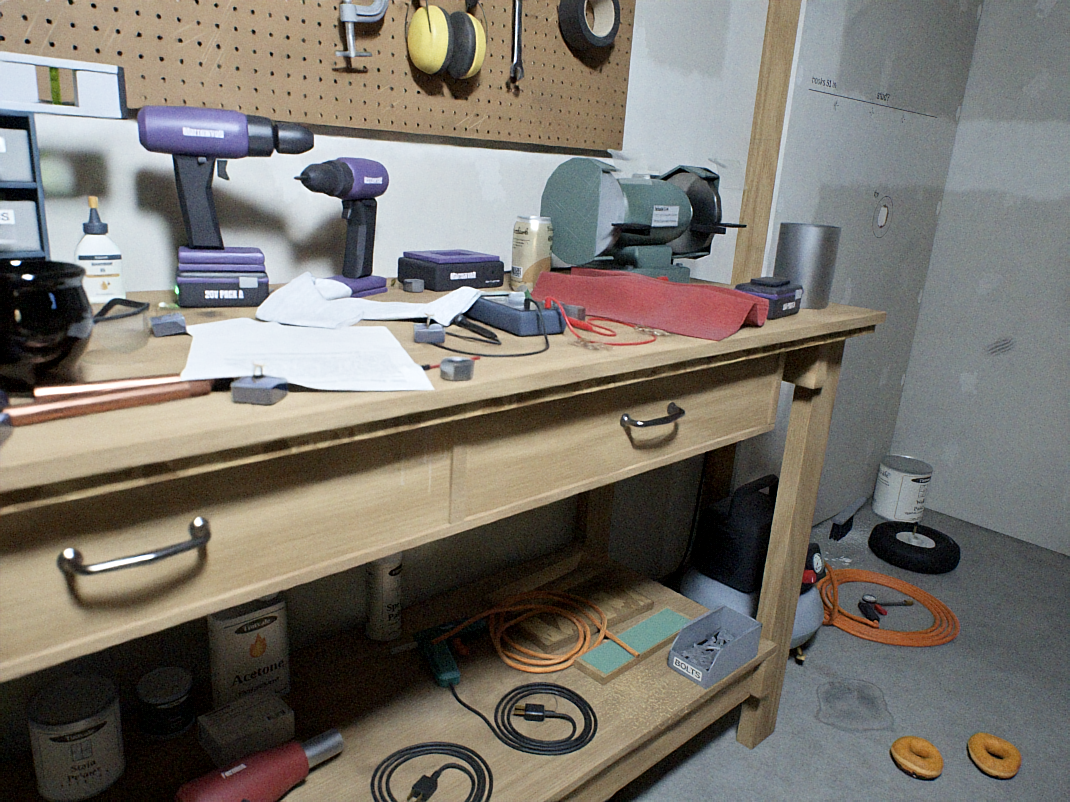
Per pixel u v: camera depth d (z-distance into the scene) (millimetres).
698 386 1112
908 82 2297
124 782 1089
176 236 1136
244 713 1163
